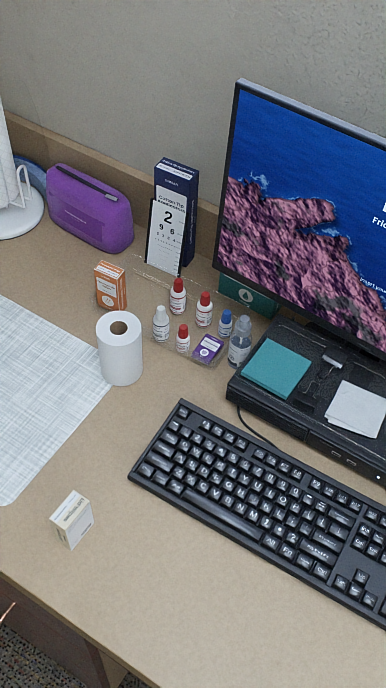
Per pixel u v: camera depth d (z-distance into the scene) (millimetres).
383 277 790
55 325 1062
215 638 789
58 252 1160
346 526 855
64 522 793
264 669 771
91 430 951
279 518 858
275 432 961
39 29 1041
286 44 827
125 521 871
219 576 833
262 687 759
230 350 995
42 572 827
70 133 1171
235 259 924
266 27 826
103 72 1029
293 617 807
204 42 891
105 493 894
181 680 760
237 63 885
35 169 1239
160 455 913
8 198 1154
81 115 1124
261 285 925
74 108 1121
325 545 839
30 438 936
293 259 858
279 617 807
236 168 819
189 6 866
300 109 716
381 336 851
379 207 732
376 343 864
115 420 962
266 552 838
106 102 1070
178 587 823
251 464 900
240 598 818
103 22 962
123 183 1152
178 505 873
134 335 926
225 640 788
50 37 1040
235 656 778
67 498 811
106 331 928
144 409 975
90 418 962
